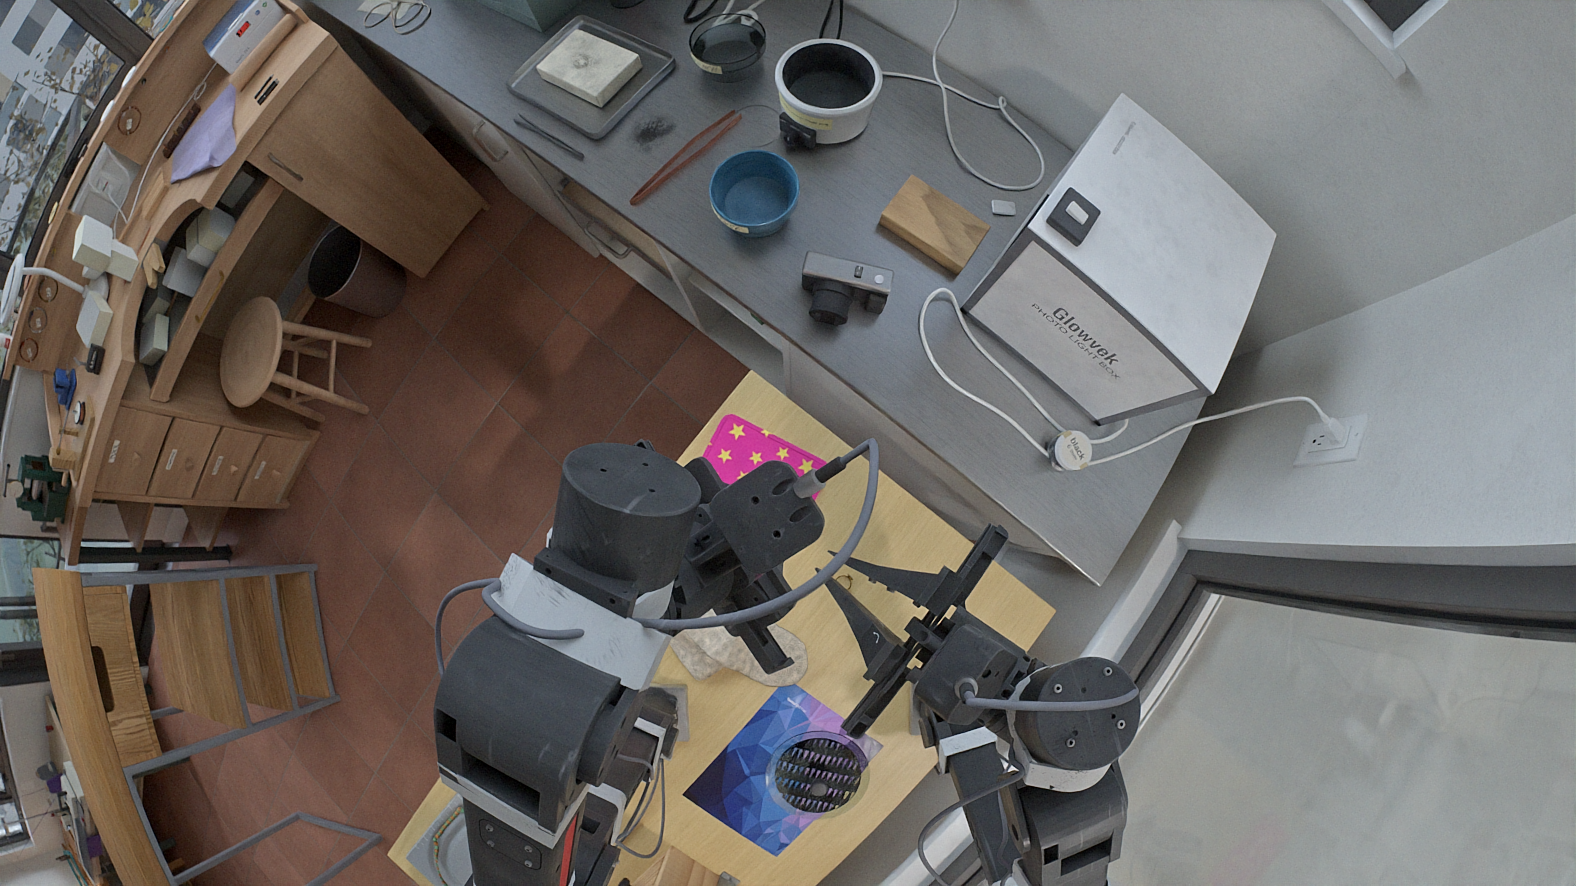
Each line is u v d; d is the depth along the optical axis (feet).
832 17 2.650
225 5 2.135
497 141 3.184
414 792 4.441
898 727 2.309
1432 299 1.325
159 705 4.325
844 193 2.493
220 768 4.280
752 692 2.329
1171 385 1.704
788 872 2.201
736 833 2.231
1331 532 1.457
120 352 2.060
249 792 4.263
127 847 1.241
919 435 2.350
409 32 2.689
